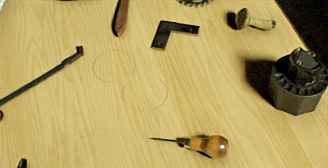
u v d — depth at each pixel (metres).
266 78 0.626
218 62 0.647
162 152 0.558
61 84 0.629
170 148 0.561
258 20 0.673
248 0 0.726
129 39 0.679
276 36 0.675
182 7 0.720
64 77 0.636
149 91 0.617
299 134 0.569
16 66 0.651
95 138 0.573
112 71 0.641
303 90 0.558
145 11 0.716
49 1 0.736
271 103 0.600
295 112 0.579
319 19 1.734
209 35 0.680
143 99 0.609
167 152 0.558
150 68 0.643
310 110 0.585
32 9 0.725
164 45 0.664
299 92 0.553
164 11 0.715
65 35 0.687
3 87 0.628
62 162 0.553
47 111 0.601
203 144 0.541
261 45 0.665
